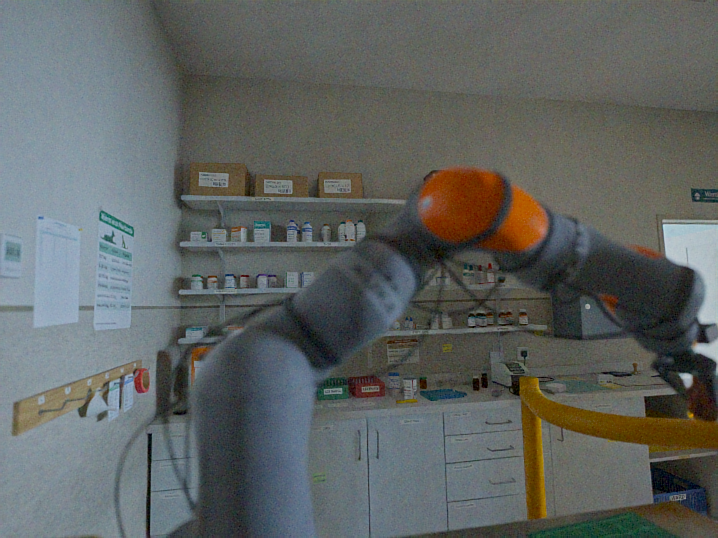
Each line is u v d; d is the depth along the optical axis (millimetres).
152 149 1853
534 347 2638
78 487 1189
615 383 2326
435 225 586
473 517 1955
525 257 603
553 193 2779
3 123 894
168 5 1877
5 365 893
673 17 2037
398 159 2608
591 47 2270
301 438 487
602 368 2691
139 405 1667
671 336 676
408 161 2619
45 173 1047
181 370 2258
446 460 1960
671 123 3013
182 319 2286
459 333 2393
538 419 1673
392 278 551
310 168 2502
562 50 2292
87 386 1220
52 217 1076
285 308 587
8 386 902
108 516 1377
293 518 482
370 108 2611
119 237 1491
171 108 2149
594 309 2427
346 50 2247
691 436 1112
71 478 1152
